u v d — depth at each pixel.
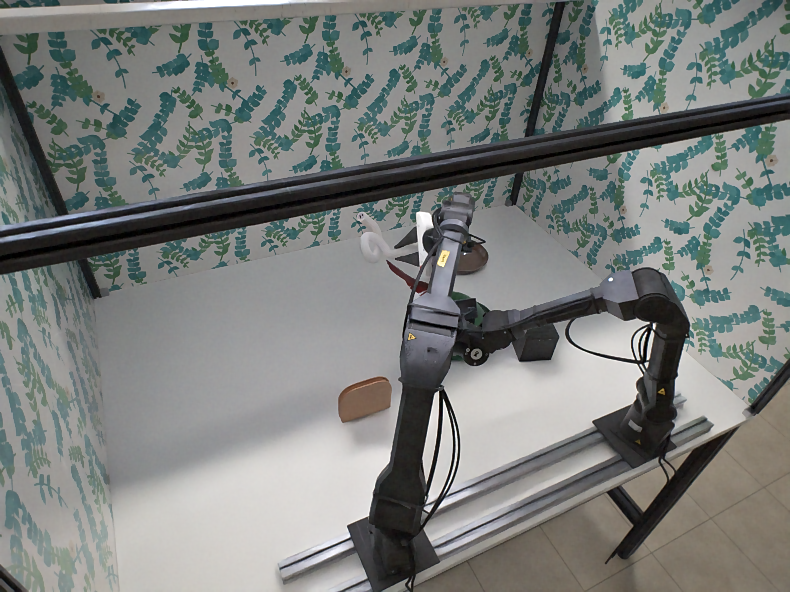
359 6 0.666
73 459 0.845
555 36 1.549
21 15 0.534
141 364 1.276
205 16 0.601
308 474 1.084
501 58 1.539
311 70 1.323
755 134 1.118
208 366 1.283
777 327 1.176
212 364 1.289
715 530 1.898
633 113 1.379
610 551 1.821
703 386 1.323
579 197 1.630
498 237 1.768
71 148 1.199
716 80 1.165
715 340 1.325
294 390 1.243
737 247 1.215
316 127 1.425
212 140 1.326
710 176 1.231
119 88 1.166
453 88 1.533
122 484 1.046
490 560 1.776
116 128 1.214
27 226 0.294
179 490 1.043
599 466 1.101
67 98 1.136
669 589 1.738
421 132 1.580
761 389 1.246
